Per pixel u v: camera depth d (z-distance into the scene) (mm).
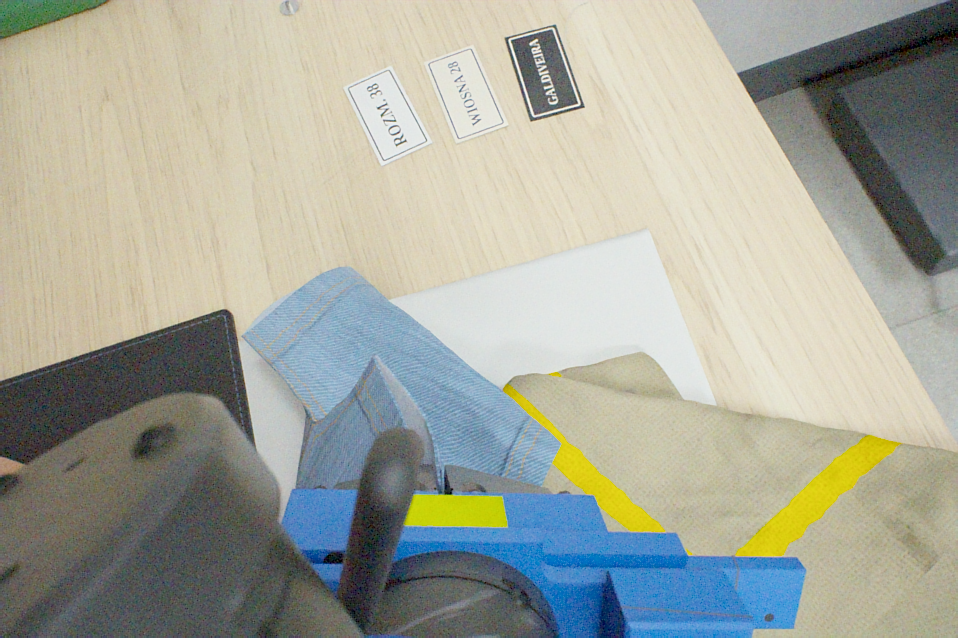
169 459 69
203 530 65
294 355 381
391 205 468
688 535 354
